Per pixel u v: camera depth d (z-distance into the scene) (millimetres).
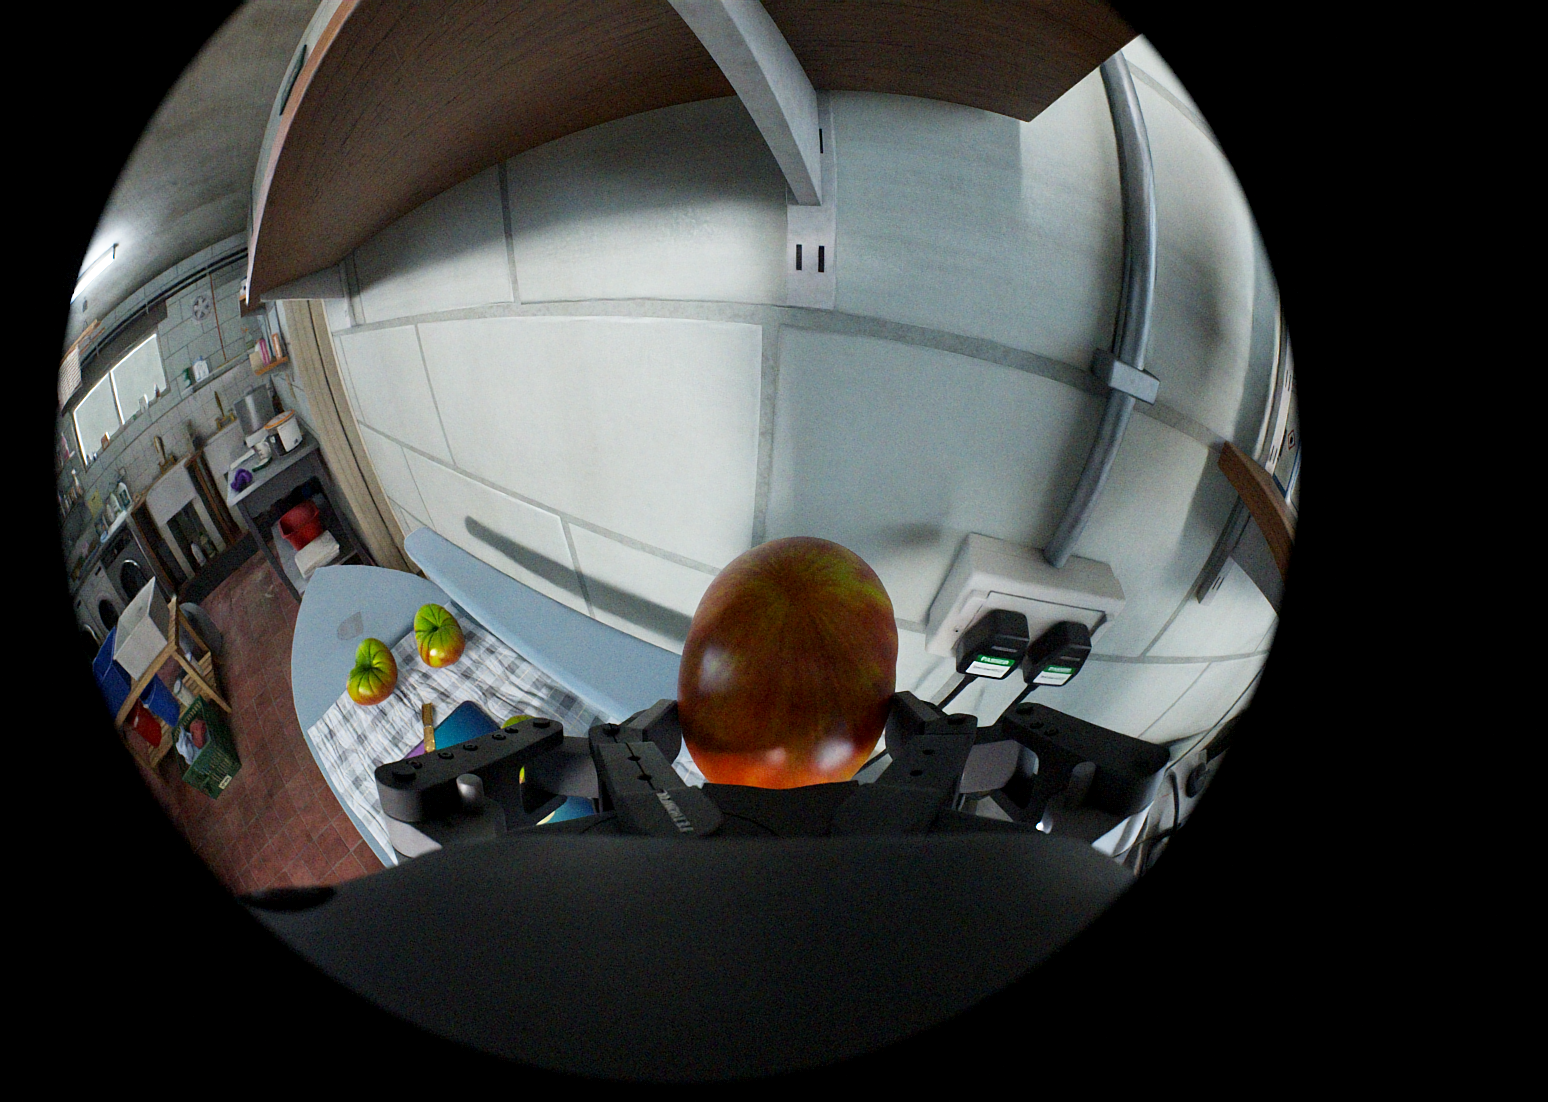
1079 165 81
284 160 73
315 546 1528
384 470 771
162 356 1039
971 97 86
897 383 201
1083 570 158
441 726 367
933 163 133
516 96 121
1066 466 159
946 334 176
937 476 212
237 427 1818
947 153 126
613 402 313
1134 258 77
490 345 357
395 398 549
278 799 491
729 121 171
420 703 393
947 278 160
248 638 1139
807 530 280
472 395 413
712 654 108
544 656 317
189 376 1367
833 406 228
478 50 71
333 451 1322
